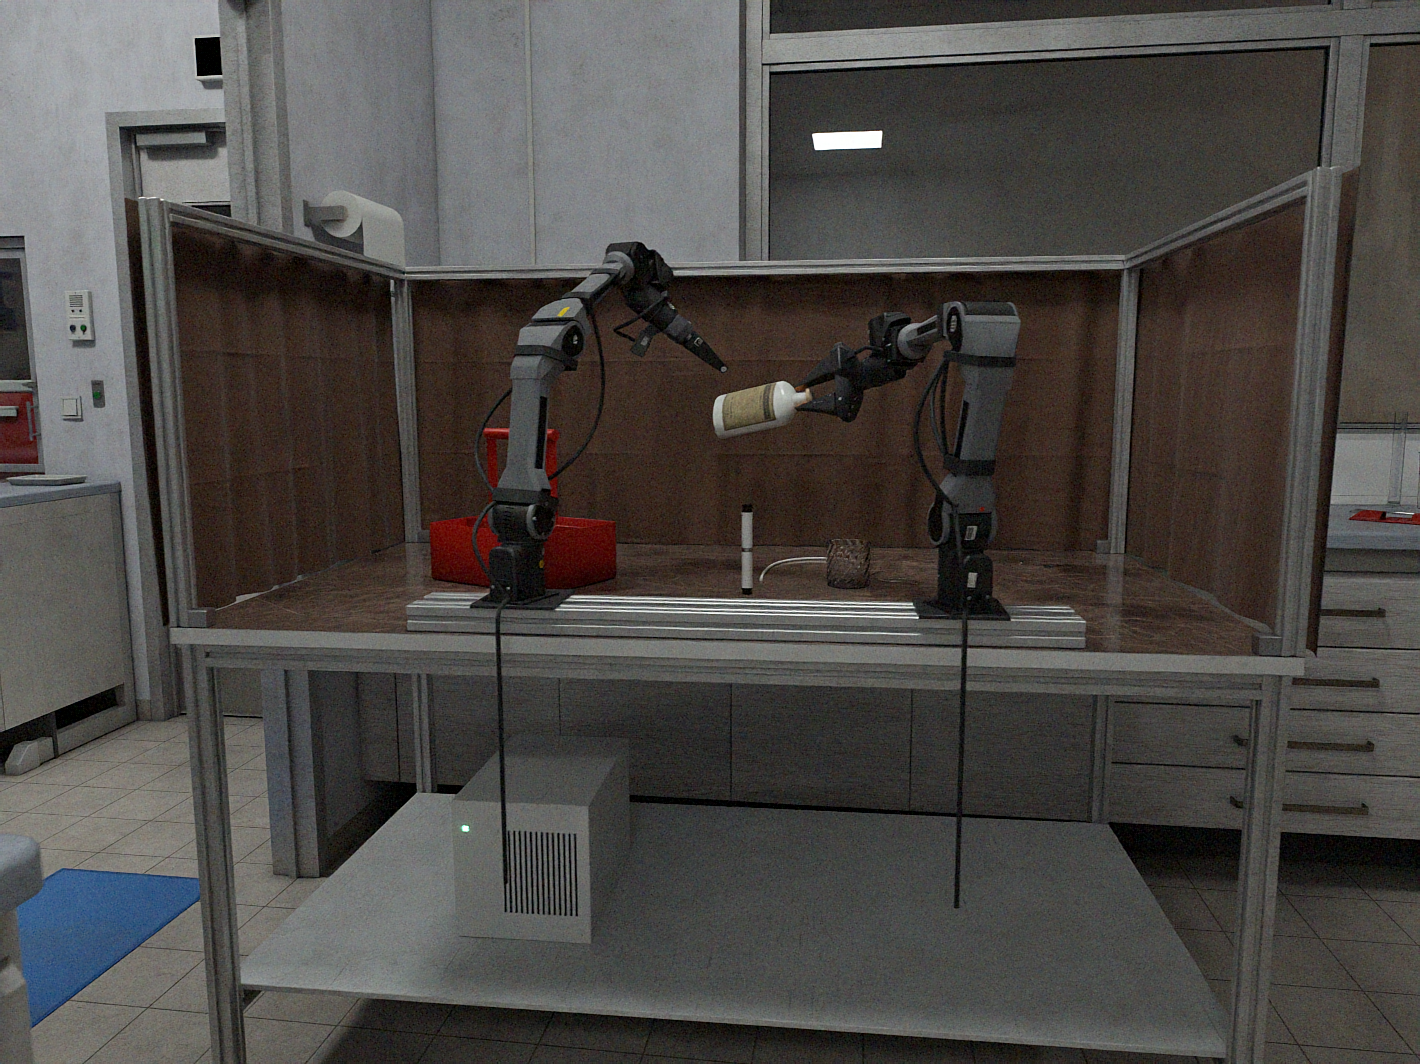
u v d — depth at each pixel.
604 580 1.941
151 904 2.408
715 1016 1.602
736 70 2.996
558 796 1.819
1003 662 1.427
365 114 2.715
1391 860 2.585
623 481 2.400
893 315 1.707
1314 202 1.306
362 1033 1.928
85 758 3.369
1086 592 1.819
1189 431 1.872
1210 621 1.592
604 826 1.904
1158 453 2.058
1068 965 1.739
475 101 3.120
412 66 2.988
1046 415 2.265
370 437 2.280
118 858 2.650
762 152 3.183
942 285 2.259
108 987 2.078
